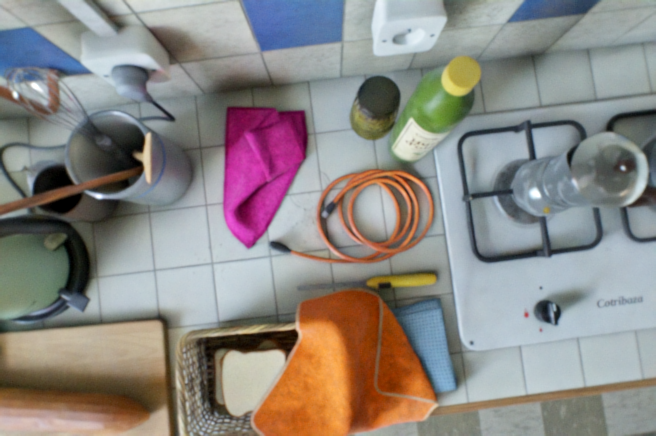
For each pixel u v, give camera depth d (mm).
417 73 657
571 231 631
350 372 548
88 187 489
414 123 461
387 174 633
